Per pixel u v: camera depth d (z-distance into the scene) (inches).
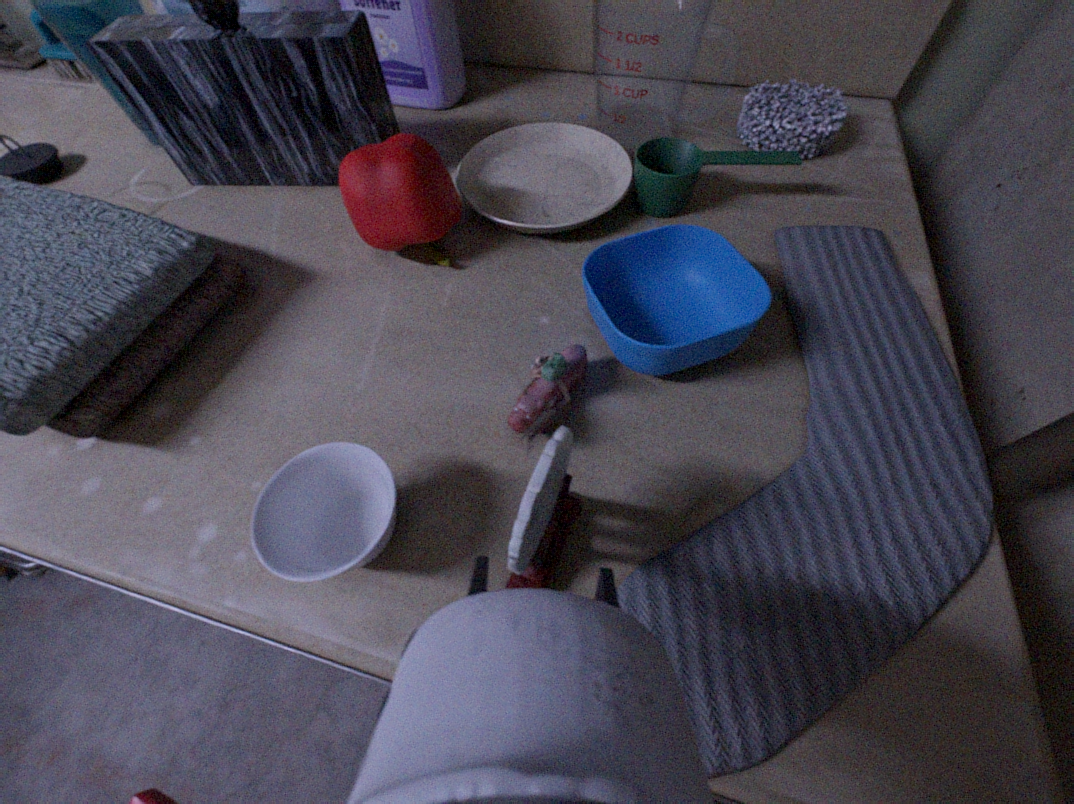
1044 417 11.96
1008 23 15.77
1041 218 13.41
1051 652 10.54
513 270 13.62
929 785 7.15
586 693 3.57
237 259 14.36
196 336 12.71
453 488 10.05
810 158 16.04
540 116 18.24
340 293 13.39
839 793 7.14
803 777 7.25
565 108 18.49
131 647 40.68
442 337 12.35
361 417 11.11
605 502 9.75
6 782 35.92
